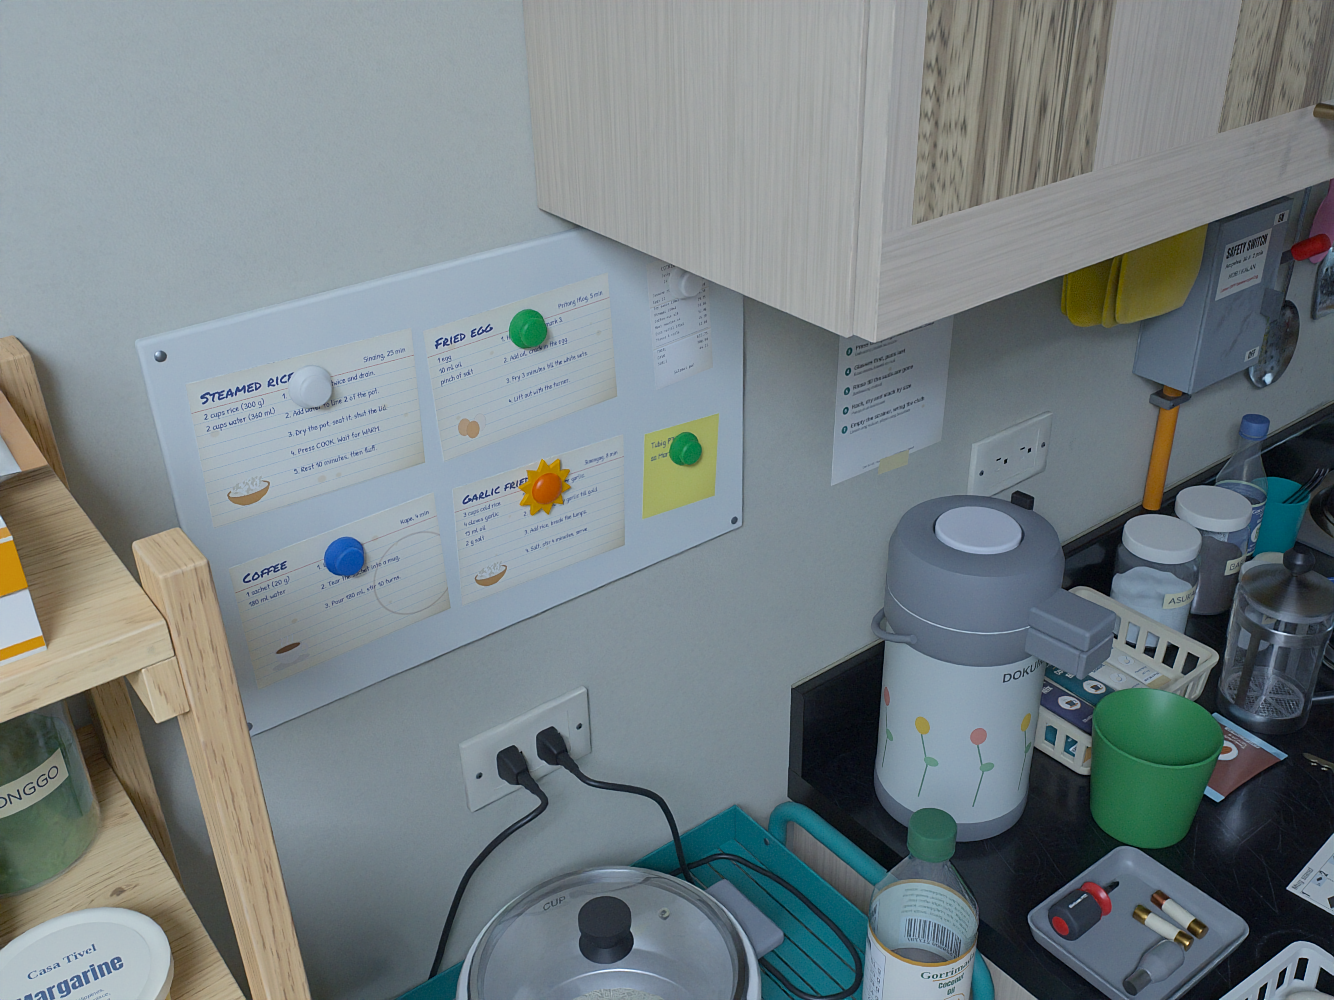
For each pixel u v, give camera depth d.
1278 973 1.056
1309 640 1.300
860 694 1.329
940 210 0.658
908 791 1.236
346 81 0.775
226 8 0.717
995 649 1.122
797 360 1.109
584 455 0.989
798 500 1.182
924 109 0.622
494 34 0.821
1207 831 1.243
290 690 0.908
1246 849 1.221
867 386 1.178
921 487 1.291
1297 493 1.648
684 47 0.709
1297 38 0.799
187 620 0.509
